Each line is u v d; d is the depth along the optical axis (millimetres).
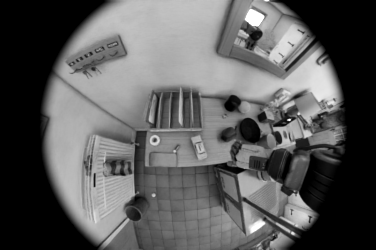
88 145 363
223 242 662
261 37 161
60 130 173
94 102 424
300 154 66
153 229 685
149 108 376
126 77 329
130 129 1037
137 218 584
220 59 297
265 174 495
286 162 82
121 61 239
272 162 101
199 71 366
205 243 655
